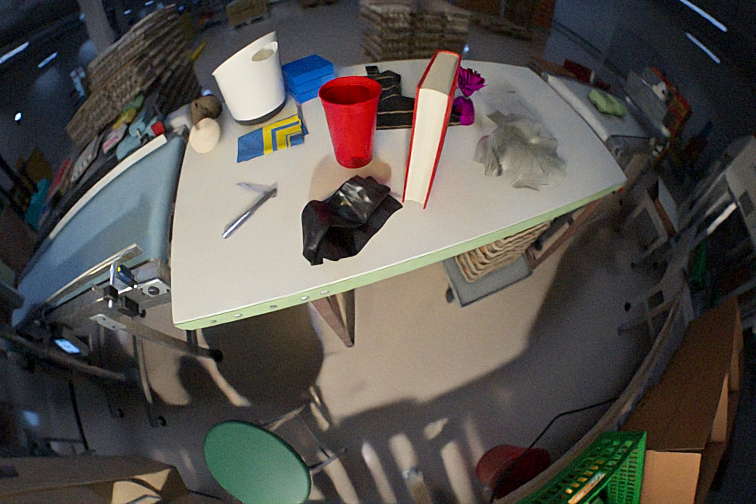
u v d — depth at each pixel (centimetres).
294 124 52.2
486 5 329.2
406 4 155.6
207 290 37.5
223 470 42.1
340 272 38.9
